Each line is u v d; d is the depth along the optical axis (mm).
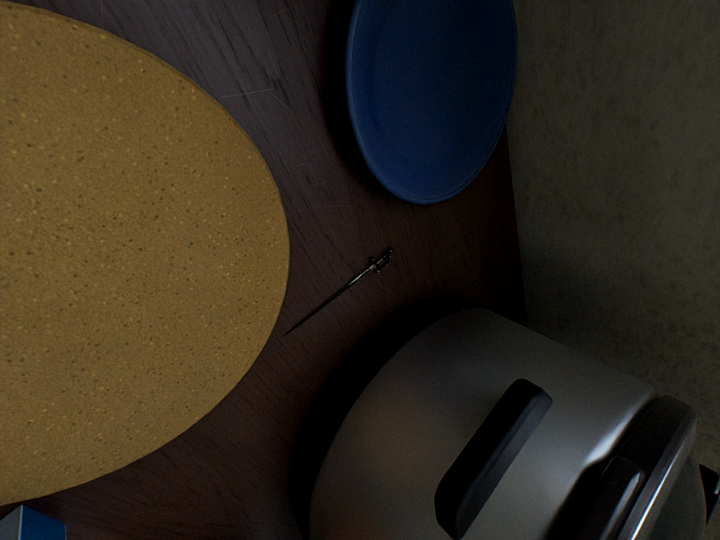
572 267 369
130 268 149
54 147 124
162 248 154
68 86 121
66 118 123
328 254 224
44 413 146
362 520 197
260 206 176
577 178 304
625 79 236
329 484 220
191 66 150
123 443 169
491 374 211
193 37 147
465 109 250
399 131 219
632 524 145
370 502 197
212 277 172
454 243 303
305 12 171
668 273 298
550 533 151
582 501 156
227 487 230
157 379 170
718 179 234
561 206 333
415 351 238
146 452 178
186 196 154
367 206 232
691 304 301
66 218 131
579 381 203
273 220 183
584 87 257
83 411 154
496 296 378
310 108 188
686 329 319
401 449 199
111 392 159
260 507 254
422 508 179
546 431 178
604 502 139
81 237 136
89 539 184
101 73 125
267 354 218
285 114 180
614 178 282
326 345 246
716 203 243
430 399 209
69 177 128
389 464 198
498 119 264
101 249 141
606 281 349
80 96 124
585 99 261
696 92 215
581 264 358
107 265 144
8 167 118
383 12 185
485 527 161
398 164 222
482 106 258
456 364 222
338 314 244
